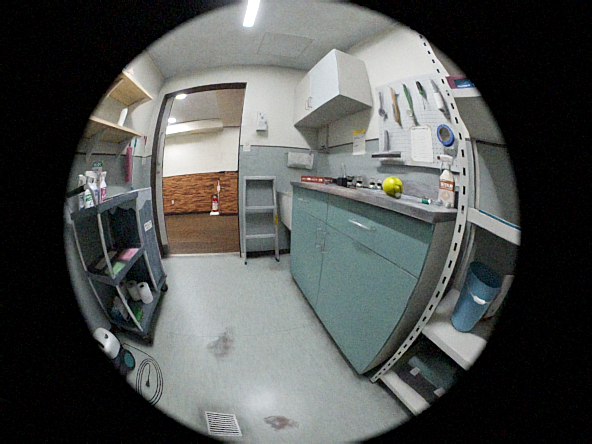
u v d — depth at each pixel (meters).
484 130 0.159
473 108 0.123
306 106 1.317
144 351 0.434
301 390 0.511
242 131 1.555
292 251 1.421
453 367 0.164
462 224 0.266
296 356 0.747
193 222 3.157
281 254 2.040
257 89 1.445
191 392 0.338
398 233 0.440
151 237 0.958
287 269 1.711
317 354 0.758
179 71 0.947
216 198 3.809
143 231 0.833
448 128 0.396
